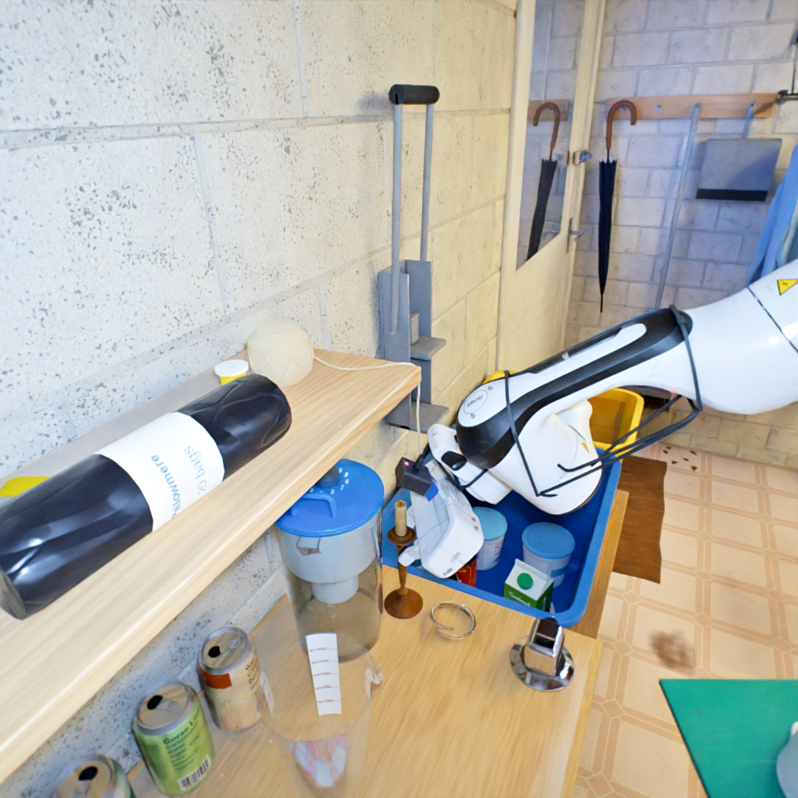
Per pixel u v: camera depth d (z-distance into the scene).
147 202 0.513
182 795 0.606
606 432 1.522
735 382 0.480
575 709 0.681
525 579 1.047
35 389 0.453
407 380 0.582
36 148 0.419
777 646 1.728
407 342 0.962
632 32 2.127
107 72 0.456
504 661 0.742
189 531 0.377
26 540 0.292
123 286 0.507
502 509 1.406
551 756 0.633
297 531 0.620
